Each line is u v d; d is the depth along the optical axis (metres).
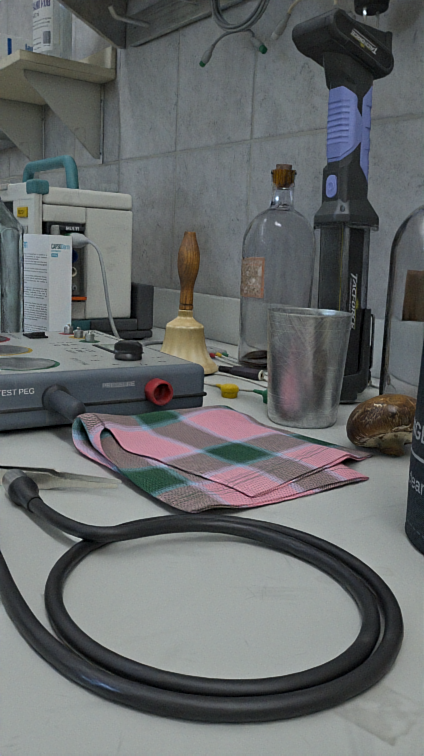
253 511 0.380
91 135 1.343
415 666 0.243
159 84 1.172
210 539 0.341
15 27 1.674
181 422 0.518
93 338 0.678
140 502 0.385
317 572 0.311
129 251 1.001
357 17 0.812
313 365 0.547
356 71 0.615
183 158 1.131
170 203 1.173
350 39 0.594
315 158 0.887
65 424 0.542
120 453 0.447
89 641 0.237
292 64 0.907
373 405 0.486
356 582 0.289
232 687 0.217
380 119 0.799
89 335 0.675
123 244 0.993
